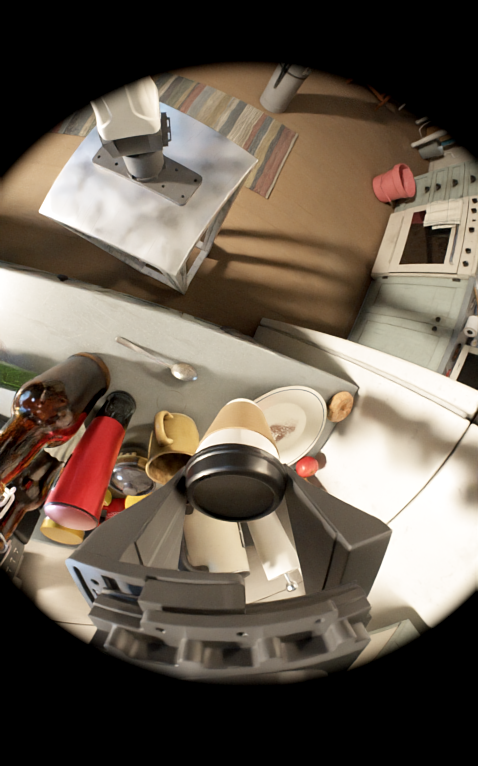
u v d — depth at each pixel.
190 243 0.265
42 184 0.408
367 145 0.810
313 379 0.374
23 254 0.536
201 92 0.414
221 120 0.560
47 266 0.636
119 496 0.335
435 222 0.712
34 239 0.535
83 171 0.143
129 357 0.239
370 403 0.419
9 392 0.175
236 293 1.107
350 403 0.421
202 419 0.323
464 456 0.195
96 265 0.759
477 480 0.160
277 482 0.085
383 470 0.333
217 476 0.081
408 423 0.317
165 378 0.271
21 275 0.133
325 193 0.964
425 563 0.167
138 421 0.282
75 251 0.677
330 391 0.409
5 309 0.137
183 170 0.196
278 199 0.914
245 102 0.514
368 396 0.429
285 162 0.799
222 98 0.468
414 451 0.287
